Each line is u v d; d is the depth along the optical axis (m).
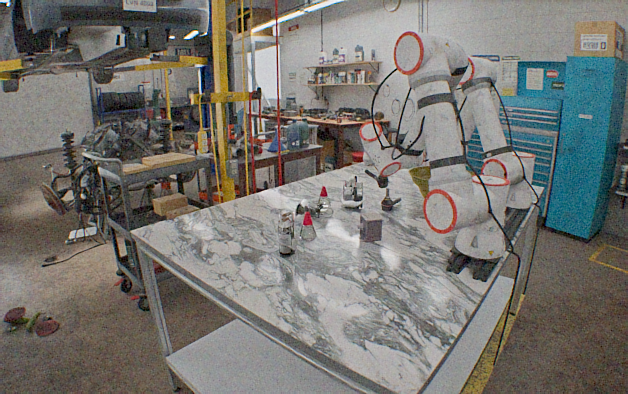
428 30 4.619
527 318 1.953
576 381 1.423
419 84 0.883
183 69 12.465
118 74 10.664
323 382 1.308
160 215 2.343
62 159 7.636
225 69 2.080
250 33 7.558
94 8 2.393
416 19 4.749
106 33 3.901
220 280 0.943
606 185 2.853
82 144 3.483
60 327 1.875
